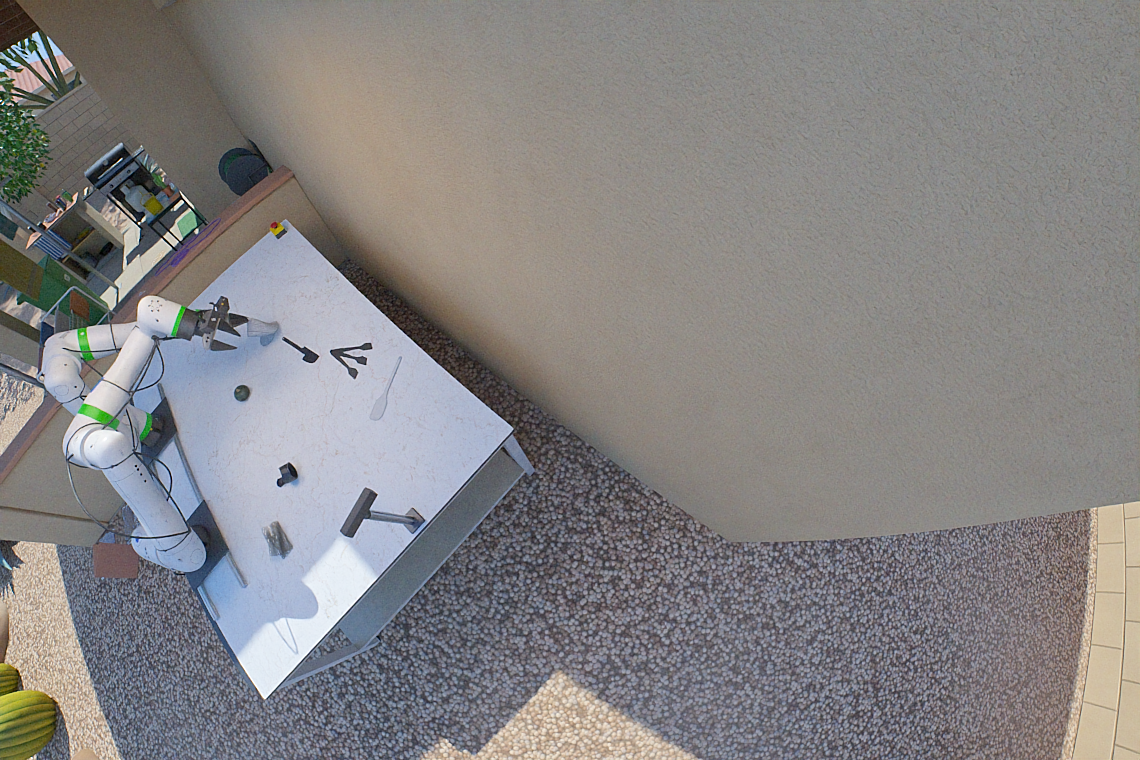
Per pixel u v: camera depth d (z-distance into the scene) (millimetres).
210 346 905
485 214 837
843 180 304
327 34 611
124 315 1383
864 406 498
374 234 1626
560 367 1310
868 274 356
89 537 1460
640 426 1238
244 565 924
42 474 1126
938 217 254
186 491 1033
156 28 1245
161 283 1483
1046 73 119
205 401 1219
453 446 1138
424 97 620
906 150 238
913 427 446
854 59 214
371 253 1979
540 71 434
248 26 778
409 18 465
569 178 575
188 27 1143
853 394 499
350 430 1164
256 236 1913
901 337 374
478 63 479
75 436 532
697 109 354
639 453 1484
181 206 3441
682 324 680
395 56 563
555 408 1814
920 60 178
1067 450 256
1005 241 215
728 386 727
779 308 493
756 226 422
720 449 967
